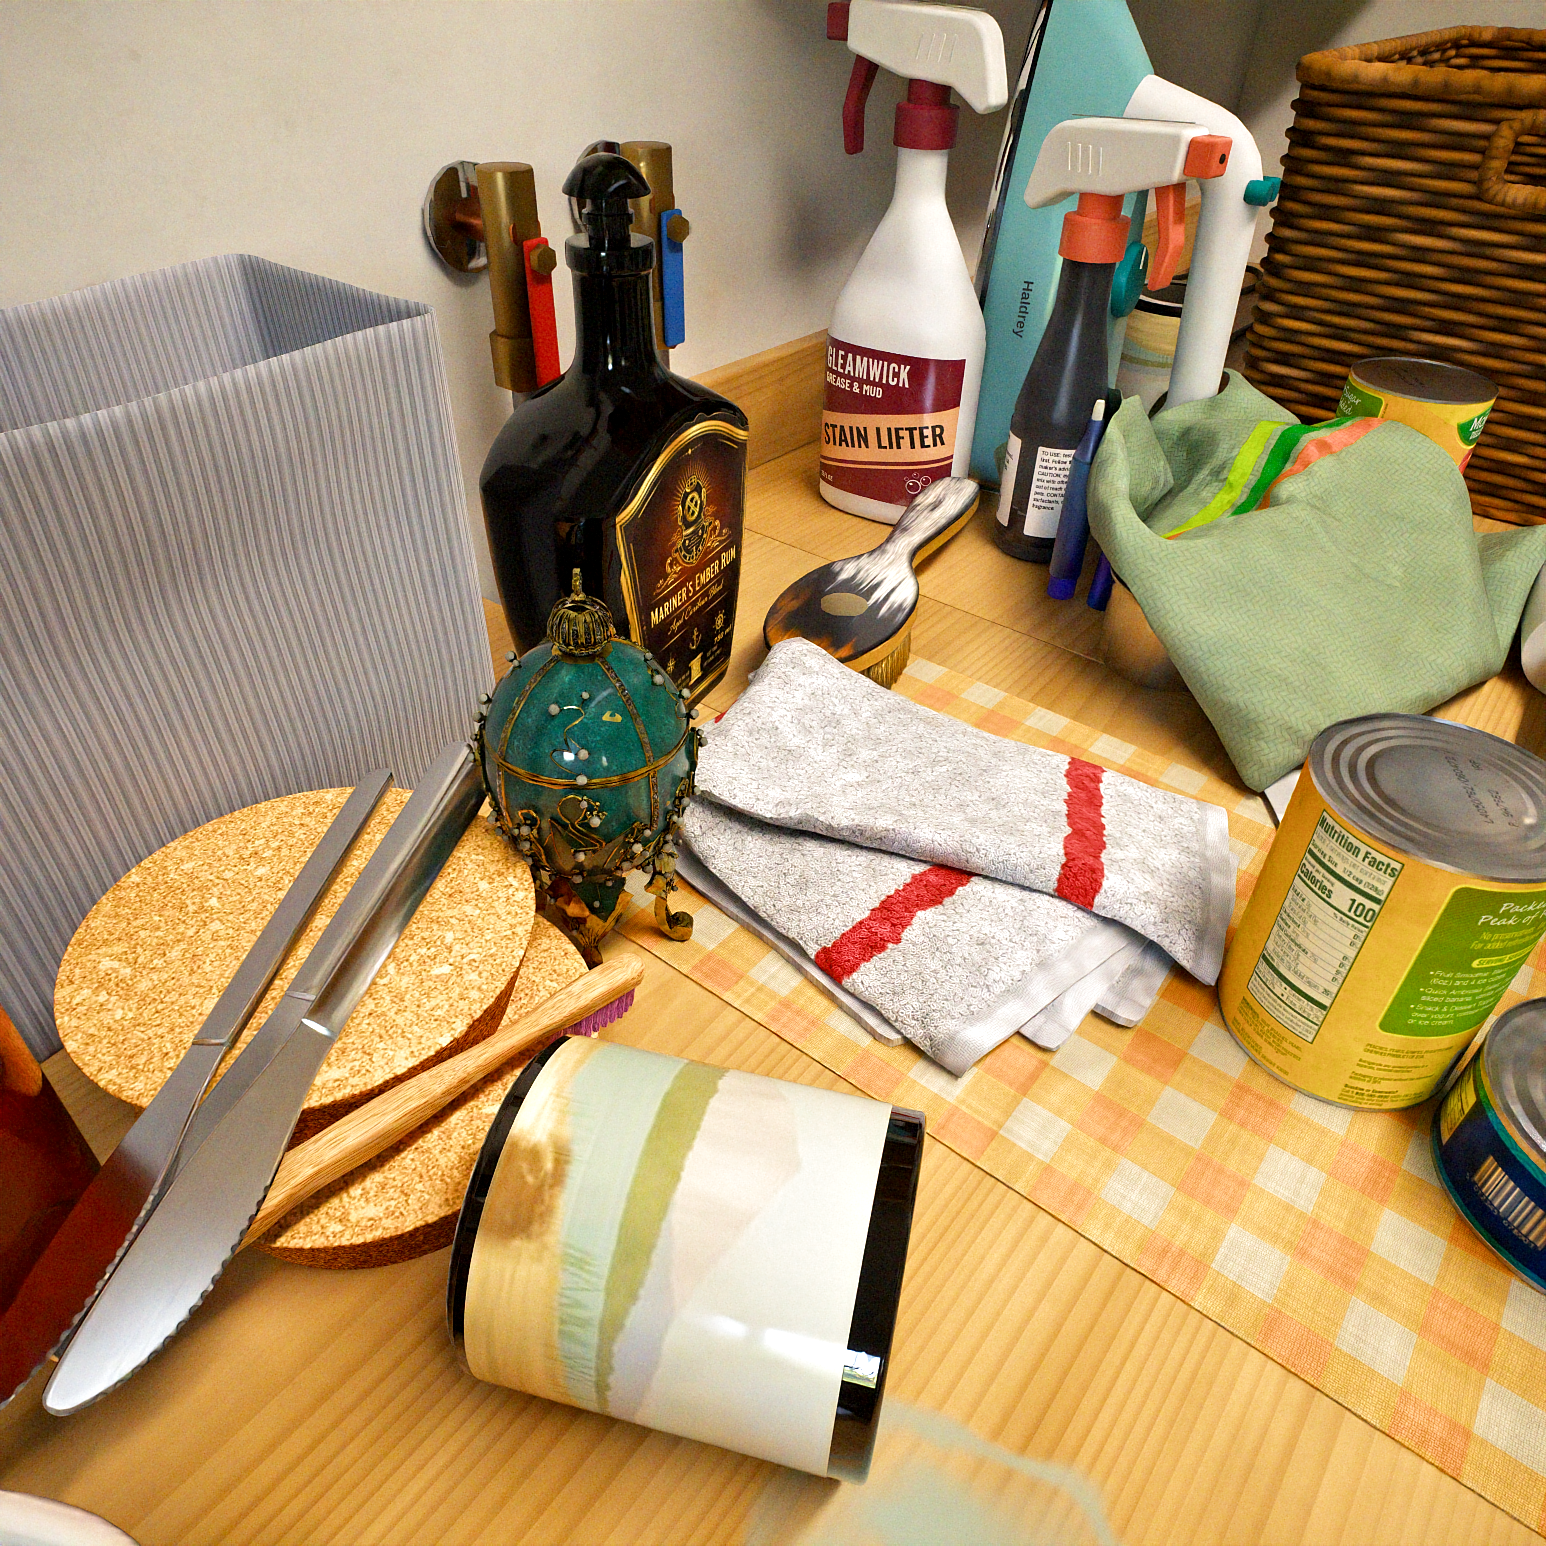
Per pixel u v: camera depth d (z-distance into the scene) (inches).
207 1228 9.44
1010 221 24.85
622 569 16.40
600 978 12.55
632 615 16.96
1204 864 16.11
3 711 11.73
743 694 18.59
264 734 14.30
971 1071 13.93
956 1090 13.70
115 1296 8.79
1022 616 23.32
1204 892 15.60
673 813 13.40
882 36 21.54
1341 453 22.11
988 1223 12.35
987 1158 12.95
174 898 12.75
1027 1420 10.73
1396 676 19.27
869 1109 10.08
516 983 13.41
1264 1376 11.12
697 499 17.64
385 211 19.05
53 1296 8.93
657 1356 8.88
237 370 12.12
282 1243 10.72
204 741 13.67
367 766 16.05
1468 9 41.09
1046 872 14.97
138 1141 10.08
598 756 12.40
